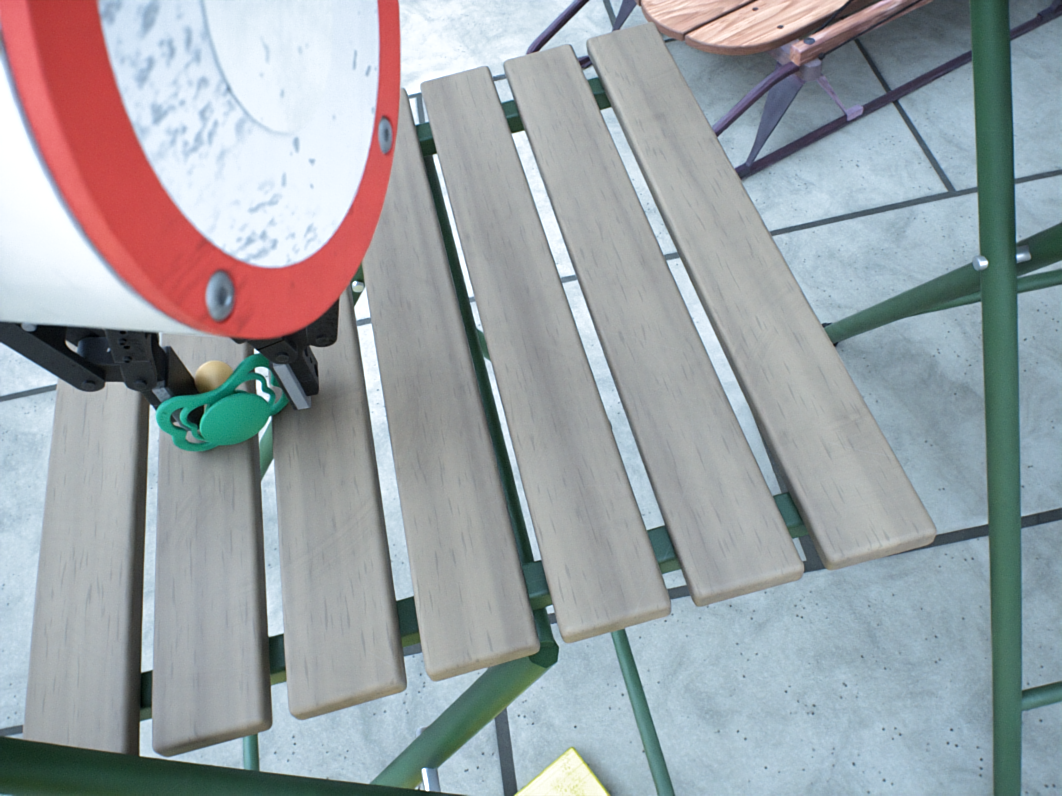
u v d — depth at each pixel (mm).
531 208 480
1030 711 735
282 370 385
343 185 128
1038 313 956
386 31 139
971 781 711
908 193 1081
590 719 778
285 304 115
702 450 381
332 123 124
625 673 690
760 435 918
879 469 365
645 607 345
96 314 100
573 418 399
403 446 402
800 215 1083
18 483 1006
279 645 369
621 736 767
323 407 421
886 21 1055
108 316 100
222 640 360
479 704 404
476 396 414
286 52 110
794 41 1061
